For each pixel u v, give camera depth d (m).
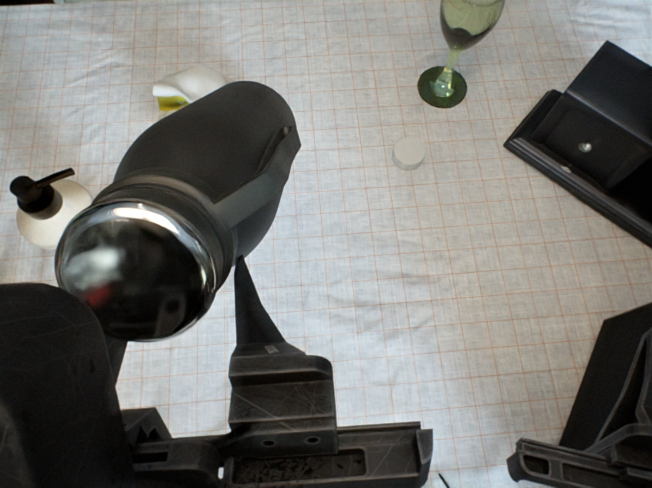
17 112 0.630
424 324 0.550
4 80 0.646
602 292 0.567
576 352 0.543
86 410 0.074
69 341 0.072
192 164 0.185
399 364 0.534
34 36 0.671
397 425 0.152
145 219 0.143
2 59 0.657
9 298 0.072
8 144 0.614
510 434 0.513
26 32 0.673
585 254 0.583
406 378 0.529
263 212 0.212
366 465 0.143
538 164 0.609
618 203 0.584
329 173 0.611
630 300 0.565
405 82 0.660
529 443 0.238
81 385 0.073
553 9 0.710
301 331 0.544
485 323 0.552
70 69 0.654
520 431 0.514
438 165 0.619
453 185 0.610
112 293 0.151
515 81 0.665
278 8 0.698
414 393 0.524
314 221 0.589
